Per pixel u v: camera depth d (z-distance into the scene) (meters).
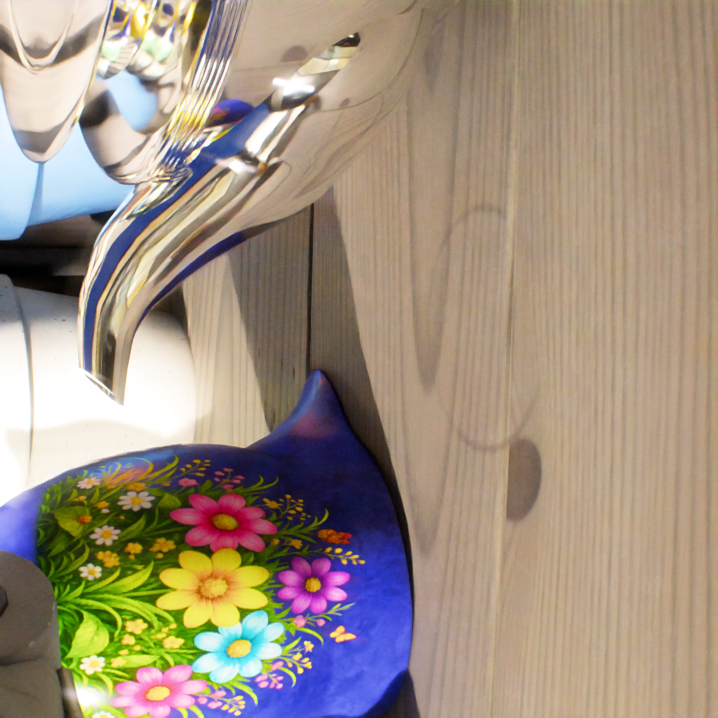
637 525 0.327
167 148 0.348
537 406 0.367
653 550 0.321
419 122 0.423
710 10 0.296
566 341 0.353
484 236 0.390
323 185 0.373
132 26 0.345
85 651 0.393
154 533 0.405
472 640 0.400
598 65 0.336
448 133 0.407
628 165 0.327
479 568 0.396
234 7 0.309
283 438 0.473
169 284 0.370
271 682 0.413
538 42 0.361
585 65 0.341
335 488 0.441
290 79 0.335
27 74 0.389
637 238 0.324
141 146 0.359
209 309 0.605
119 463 0.429
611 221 0.334
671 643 0.314
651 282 0.320
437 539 0.419
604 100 0.334
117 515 0.408
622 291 0.331
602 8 0.333
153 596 0.398
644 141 0.320
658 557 0.319
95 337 0.365
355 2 0.325
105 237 0.367
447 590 0.414
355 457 0.454
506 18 0.375
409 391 0.434
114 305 0.364
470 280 0.397
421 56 0.357
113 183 0.581
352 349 0.471
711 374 0.301
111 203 0.595
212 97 0.330
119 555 0.400
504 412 0.384
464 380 0.402
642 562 0.325
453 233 0.406
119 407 0.602
